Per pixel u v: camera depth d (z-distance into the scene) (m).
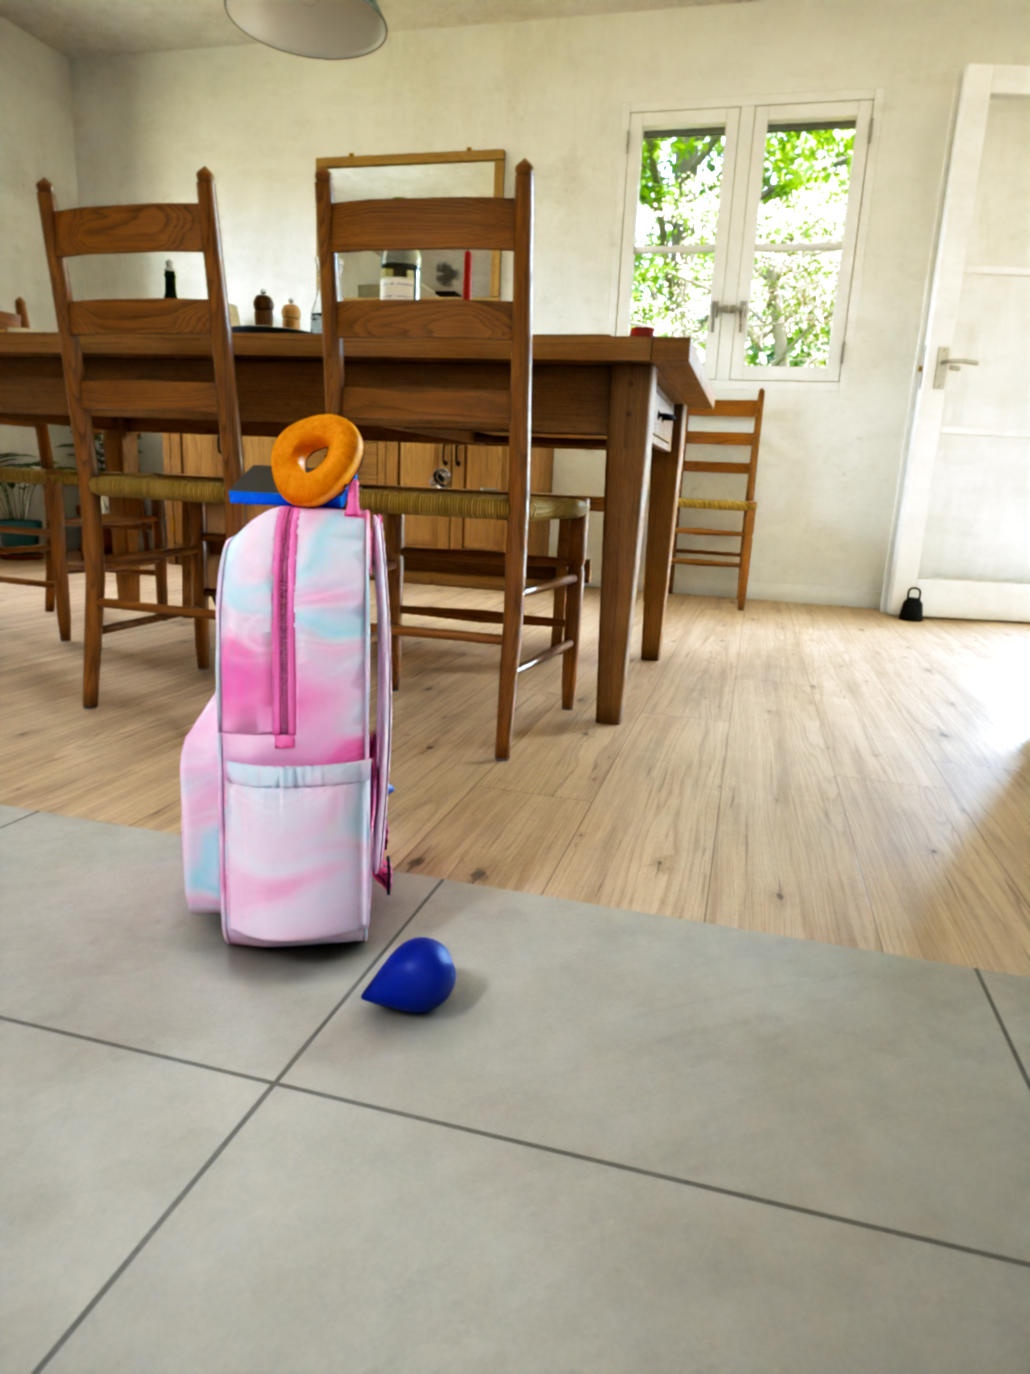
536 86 3.866
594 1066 0.723
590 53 3.782
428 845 1.144
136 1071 0.689
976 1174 0.626
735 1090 0.702
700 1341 0.493
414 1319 0.497
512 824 1.229
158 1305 0.498
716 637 2.927
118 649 2.263
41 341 1.868
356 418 1.796
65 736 1.523
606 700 1.767
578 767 1.494
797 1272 0.540
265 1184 0.586
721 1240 0.560
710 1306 0.514
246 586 0.789
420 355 1.661
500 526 3.839
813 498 3.924
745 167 3.719
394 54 3.993
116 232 1.446
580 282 3.990
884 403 3.770
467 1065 0.716
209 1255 0.531
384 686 0.883
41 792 1.260
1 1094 0.657
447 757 1.512
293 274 4.334
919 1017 0.815
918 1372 0.481
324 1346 0.479
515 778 1.422
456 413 1.409
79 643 2.314
